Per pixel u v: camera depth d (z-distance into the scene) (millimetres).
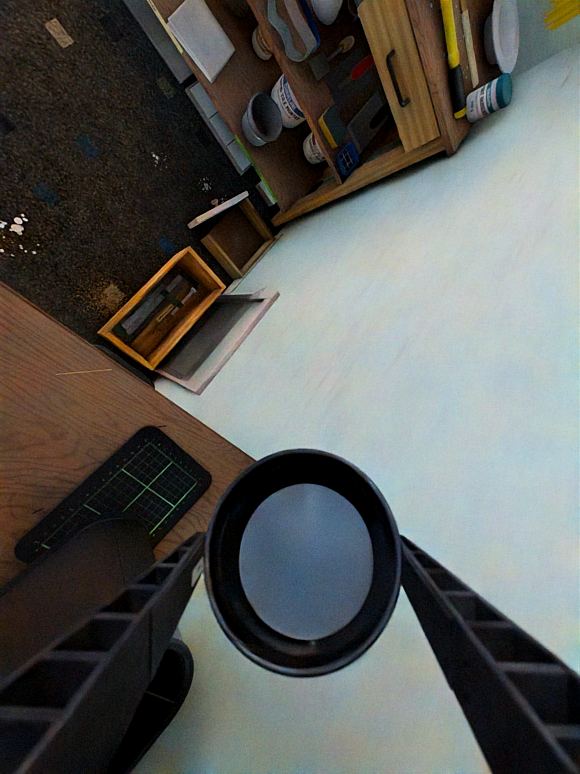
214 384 803
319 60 903
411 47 665
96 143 981
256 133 1108
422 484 327
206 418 710
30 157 892
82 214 986
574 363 313
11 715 59
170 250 1167
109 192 1022
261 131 1191
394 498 335
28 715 59
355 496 164
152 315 1121
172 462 381
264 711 283
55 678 72
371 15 660
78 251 994
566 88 681
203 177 1203
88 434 323
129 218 1068
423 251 610
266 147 1218
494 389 345
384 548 140
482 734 73
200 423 402
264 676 301
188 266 1139
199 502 417
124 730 77
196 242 1223
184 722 318
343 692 258
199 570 131
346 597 143
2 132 850
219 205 1164
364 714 242
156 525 380
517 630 82
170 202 1142
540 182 528
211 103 1161
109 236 1040
